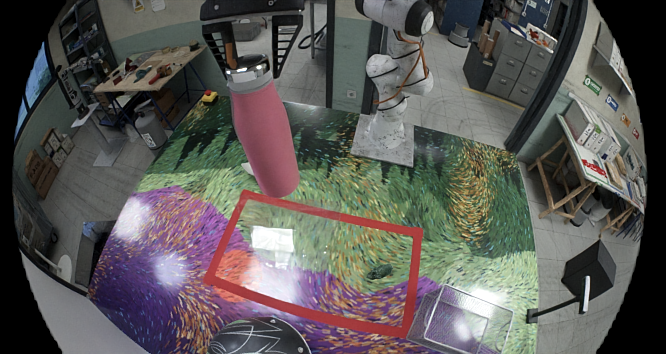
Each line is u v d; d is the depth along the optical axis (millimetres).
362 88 2105
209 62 2182
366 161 1038
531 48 2101
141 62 1926
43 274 334
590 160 1235
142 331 582
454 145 1113
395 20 504
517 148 2059
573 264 1327
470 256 791
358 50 1815
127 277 691
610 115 1185
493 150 1108
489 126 2478
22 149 1176
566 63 1172
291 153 354
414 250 812
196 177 976
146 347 550
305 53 3273
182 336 604
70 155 2171
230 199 918
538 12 2792
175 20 1783
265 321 501
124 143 2239
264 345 424
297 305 703
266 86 265
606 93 1071
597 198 1397
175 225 841
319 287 739
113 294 638
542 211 1813
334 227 863
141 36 1945
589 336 920
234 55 2134
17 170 1065
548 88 1475
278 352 420
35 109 1355
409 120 2443
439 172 1013
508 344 576
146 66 1835
